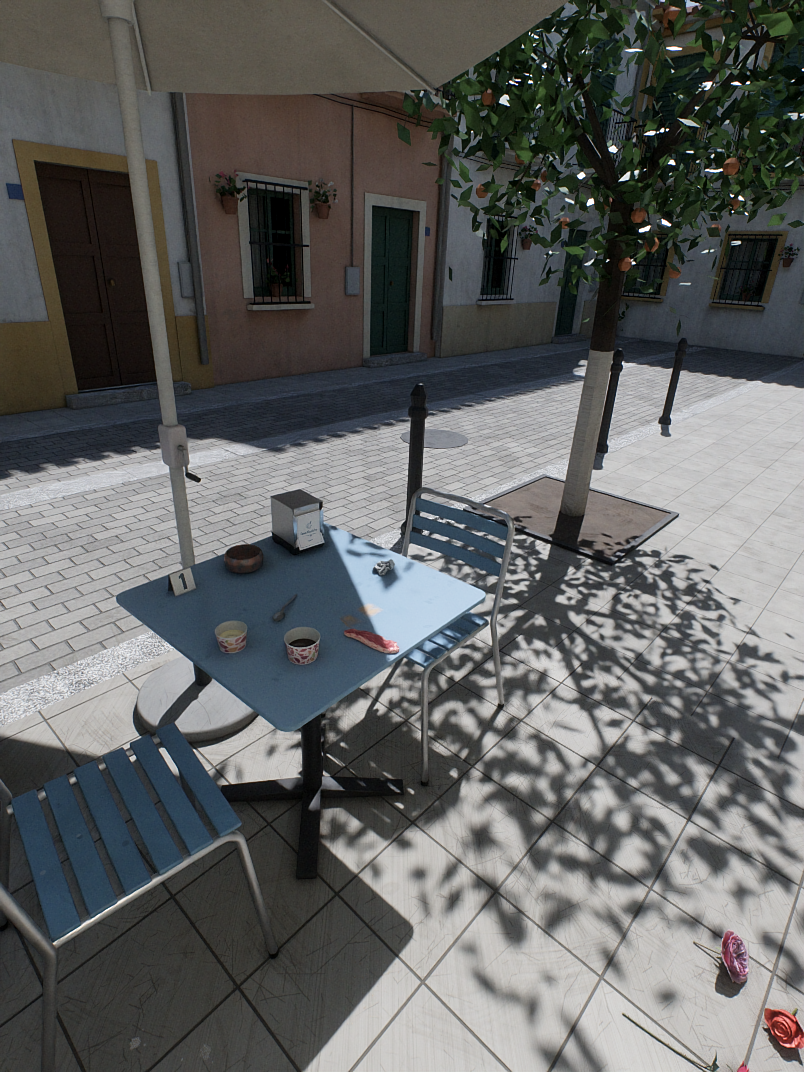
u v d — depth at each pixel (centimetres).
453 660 250.8
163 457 182.2
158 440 521.0
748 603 304.8
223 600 150.0
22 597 282.1
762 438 613.8
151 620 140.6
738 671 252.3
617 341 1374.6
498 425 618.5
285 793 180.6
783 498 450.9
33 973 137.0
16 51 195.9
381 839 172.2
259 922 149.5
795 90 274.1
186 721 204.0
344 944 145.5
